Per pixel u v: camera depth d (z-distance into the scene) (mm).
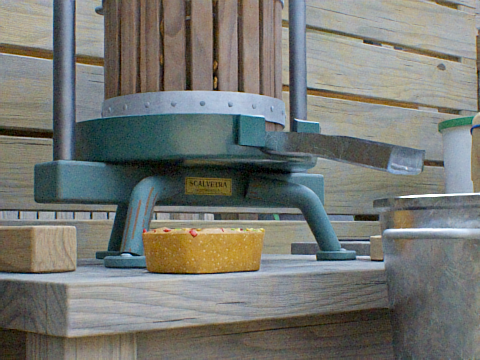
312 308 862
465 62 2123
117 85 1086
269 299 825
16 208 1350
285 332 899
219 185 1140
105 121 1021
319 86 1791
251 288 811
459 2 2111
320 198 1261
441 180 2043
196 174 1117
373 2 1908
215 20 1058
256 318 814
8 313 763
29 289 735
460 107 2101
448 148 1790
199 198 1119
